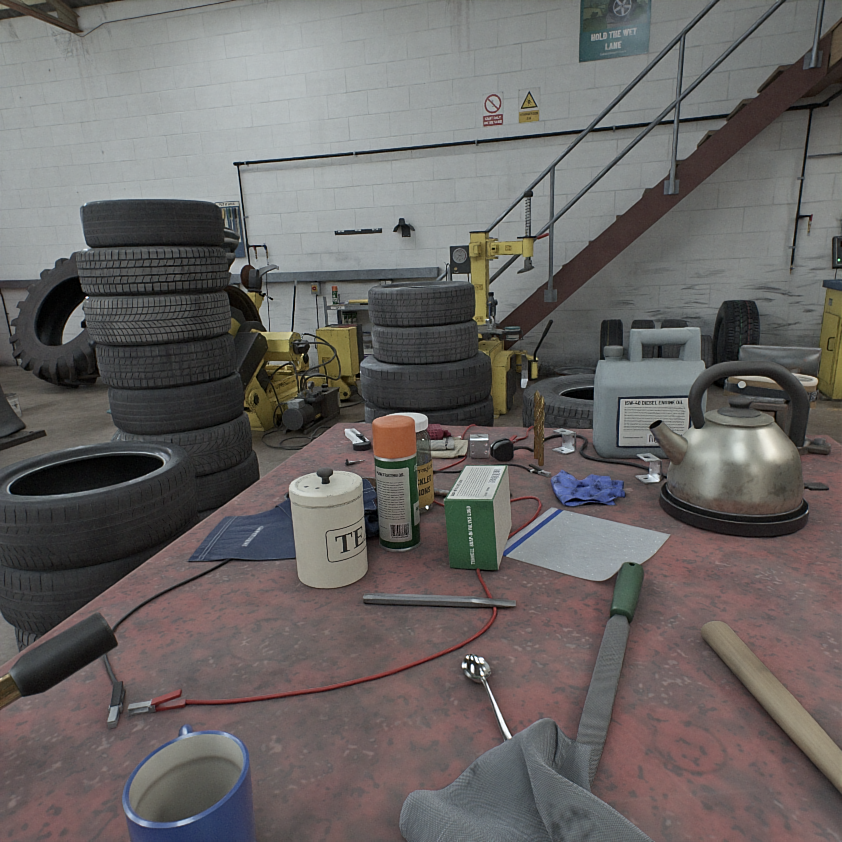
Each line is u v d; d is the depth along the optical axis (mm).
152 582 899
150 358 2684
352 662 703
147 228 2577
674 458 1025
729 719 600
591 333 6441
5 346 8721
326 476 857
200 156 7164
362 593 843
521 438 1482
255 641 749
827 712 606
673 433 1022
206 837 413
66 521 1849
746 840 482
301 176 6886
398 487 927
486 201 6398
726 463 959
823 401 5128
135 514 1941
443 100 6266
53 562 1874
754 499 948
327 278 7004
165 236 2609
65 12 7013
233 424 2962
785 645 704
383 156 6576
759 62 5469
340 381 5773
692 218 5913
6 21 7414
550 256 5445
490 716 614
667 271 6090
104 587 1937
